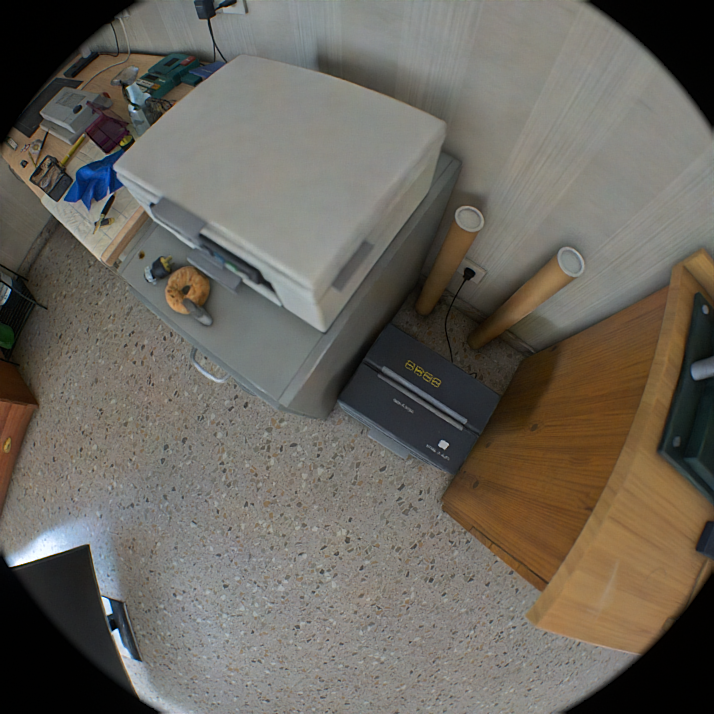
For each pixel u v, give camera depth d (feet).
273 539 3.886
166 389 4.236
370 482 4.059
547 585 1.330
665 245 1.670
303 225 1.391
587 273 2.468
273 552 3.849
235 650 3.485
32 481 3.836
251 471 4.057
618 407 1.803
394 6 1.364
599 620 1.154
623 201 1.680
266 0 1.600
